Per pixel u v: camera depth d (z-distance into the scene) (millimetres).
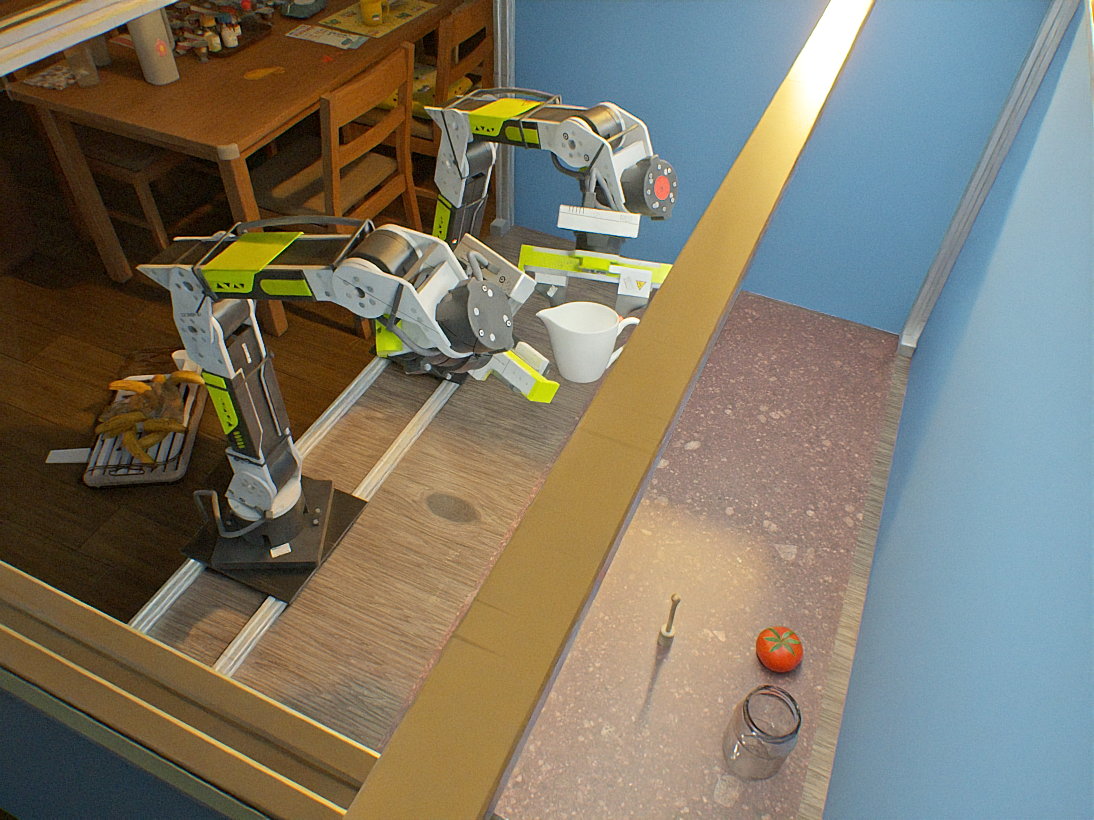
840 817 827
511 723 246
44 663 271
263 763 257
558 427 1326
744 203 466
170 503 2137
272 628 1052
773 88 1331
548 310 946
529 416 1341
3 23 654
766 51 1298
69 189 2784
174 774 247
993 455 729
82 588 1949
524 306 1549
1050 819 403
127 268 2786
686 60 1362
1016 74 1173
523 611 273
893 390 1419
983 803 490
